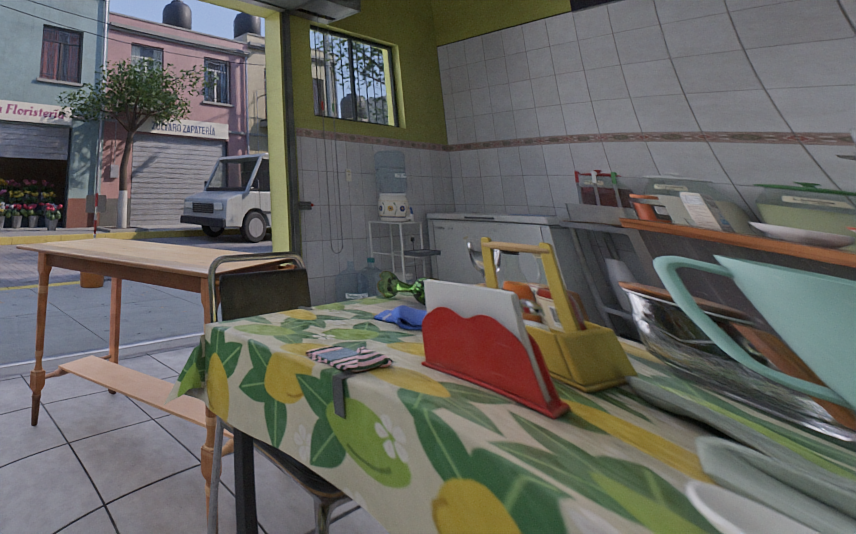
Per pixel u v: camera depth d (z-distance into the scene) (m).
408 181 4.825
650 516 0.533
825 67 3.750
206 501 1.440
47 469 1.737
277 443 0.765
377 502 0.626
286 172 3.949
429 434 0.575
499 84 4.968
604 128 4.241
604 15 4.353
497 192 4.847
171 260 1.835
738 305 2.283
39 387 2.055
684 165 3.953
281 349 0.815
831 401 0.813
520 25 4.867
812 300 0.791
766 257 2.249
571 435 0.615
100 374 2.092
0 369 2.665
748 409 0.873
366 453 0.639
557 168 4.452
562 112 4.475
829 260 2.176
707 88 3.940
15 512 1.566
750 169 3.815
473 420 0.590
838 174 3.687
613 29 4.296
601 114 4.266
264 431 0.789
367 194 4.445
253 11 4.278
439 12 5.659
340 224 4.174
